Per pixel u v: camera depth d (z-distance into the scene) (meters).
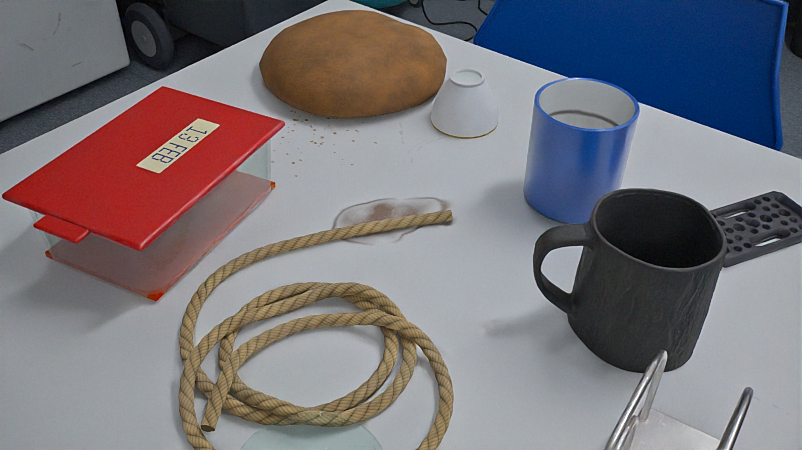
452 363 0.533
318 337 0.549
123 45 2.247
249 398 0.492
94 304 0.572
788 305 0.579
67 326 0.555
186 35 2.539
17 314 0.564
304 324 0.548
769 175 0.706
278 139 0.742
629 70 1.001
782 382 0.523
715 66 0.924
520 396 0.512
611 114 0.651
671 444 0.480
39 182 0.571
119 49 2.242
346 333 0.553
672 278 0.475
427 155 0.724
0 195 0.671
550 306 0.575
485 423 0.495
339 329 0.556
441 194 0.679
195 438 0.473
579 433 0.490
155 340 0.546
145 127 0.630
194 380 0.503
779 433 0.492
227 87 0.816
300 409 0.480
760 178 0.702
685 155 0.729
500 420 0.497
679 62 0.955
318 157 0.720
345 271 0.602
